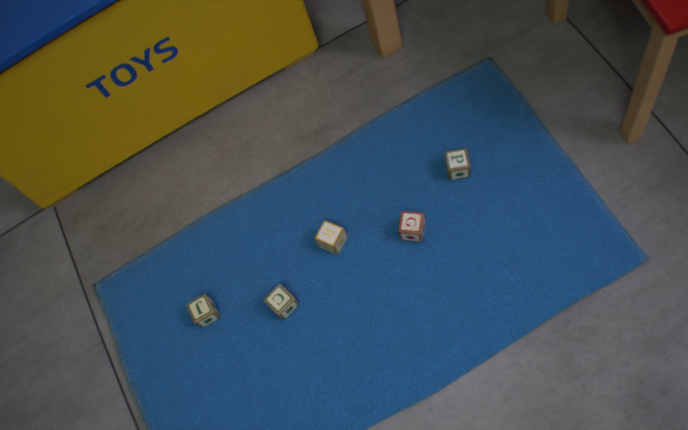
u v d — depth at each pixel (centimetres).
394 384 95.6
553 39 113.3
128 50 98.0
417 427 93.6
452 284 100.0
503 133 107.3
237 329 103.5
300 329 101.7
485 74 112.0
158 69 104.1
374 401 95.2
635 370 90.7
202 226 110.9
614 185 101.5
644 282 95.1
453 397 94.2
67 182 114.3
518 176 104.2
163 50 101.4
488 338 95.6
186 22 99.2
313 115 116.1
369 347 98.6
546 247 99.2
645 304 93.8
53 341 109.1
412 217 101.3
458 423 92.7
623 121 101.3
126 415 101.9
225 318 104.5
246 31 106.8
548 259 98.4
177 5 95.8
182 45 102.6
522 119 107.6
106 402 103.3
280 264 106.2
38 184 110.9
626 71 108.4
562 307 95.2
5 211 121.1
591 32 112.5
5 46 87.0
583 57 110.9
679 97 104.9
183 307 106.4
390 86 115.5
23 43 86.4
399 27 119.9
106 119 107.1
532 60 112.4
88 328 108.8
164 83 107.2
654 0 77.9
